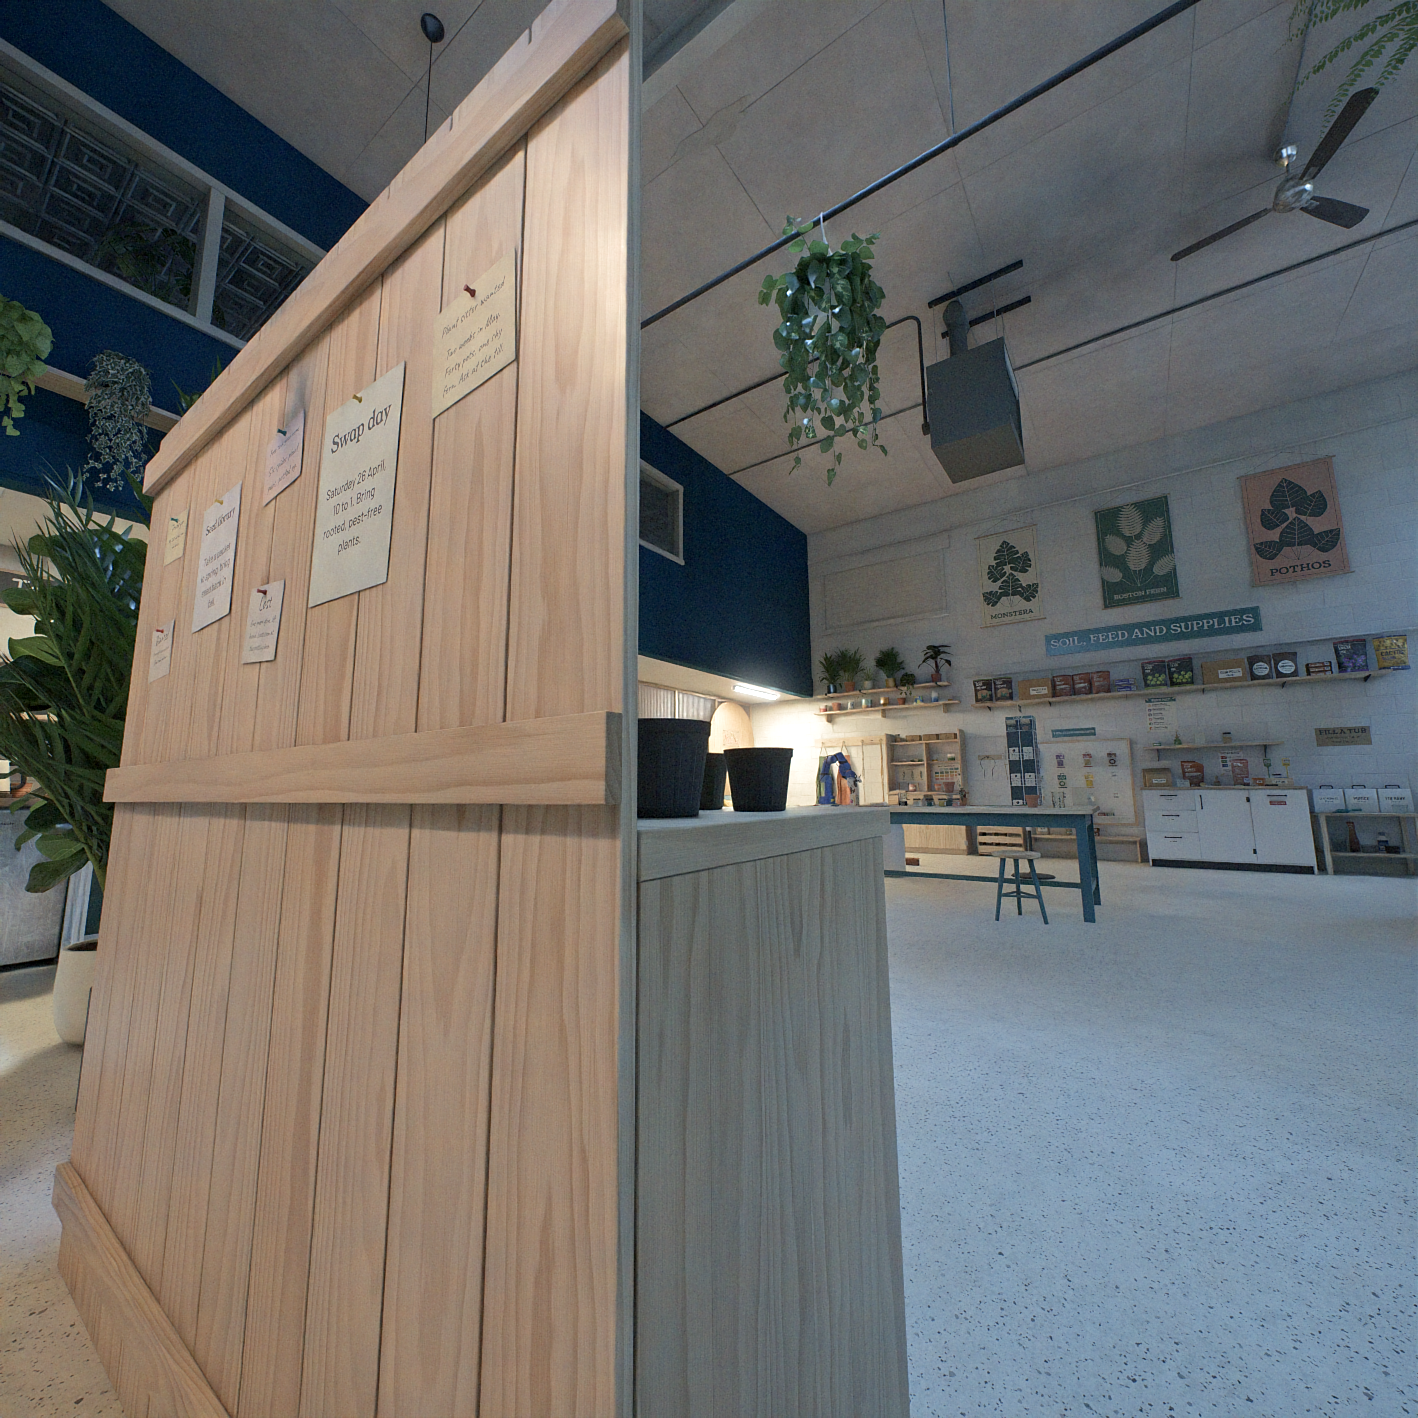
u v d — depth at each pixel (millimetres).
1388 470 6499
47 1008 2626
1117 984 2795
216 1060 842
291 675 837
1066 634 8075
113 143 3460
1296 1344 988
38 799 3315
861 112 3961
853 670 9684
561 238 581
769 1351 548
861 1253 720
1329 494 6722
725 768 957
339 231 4343
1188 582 7391
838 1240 676
